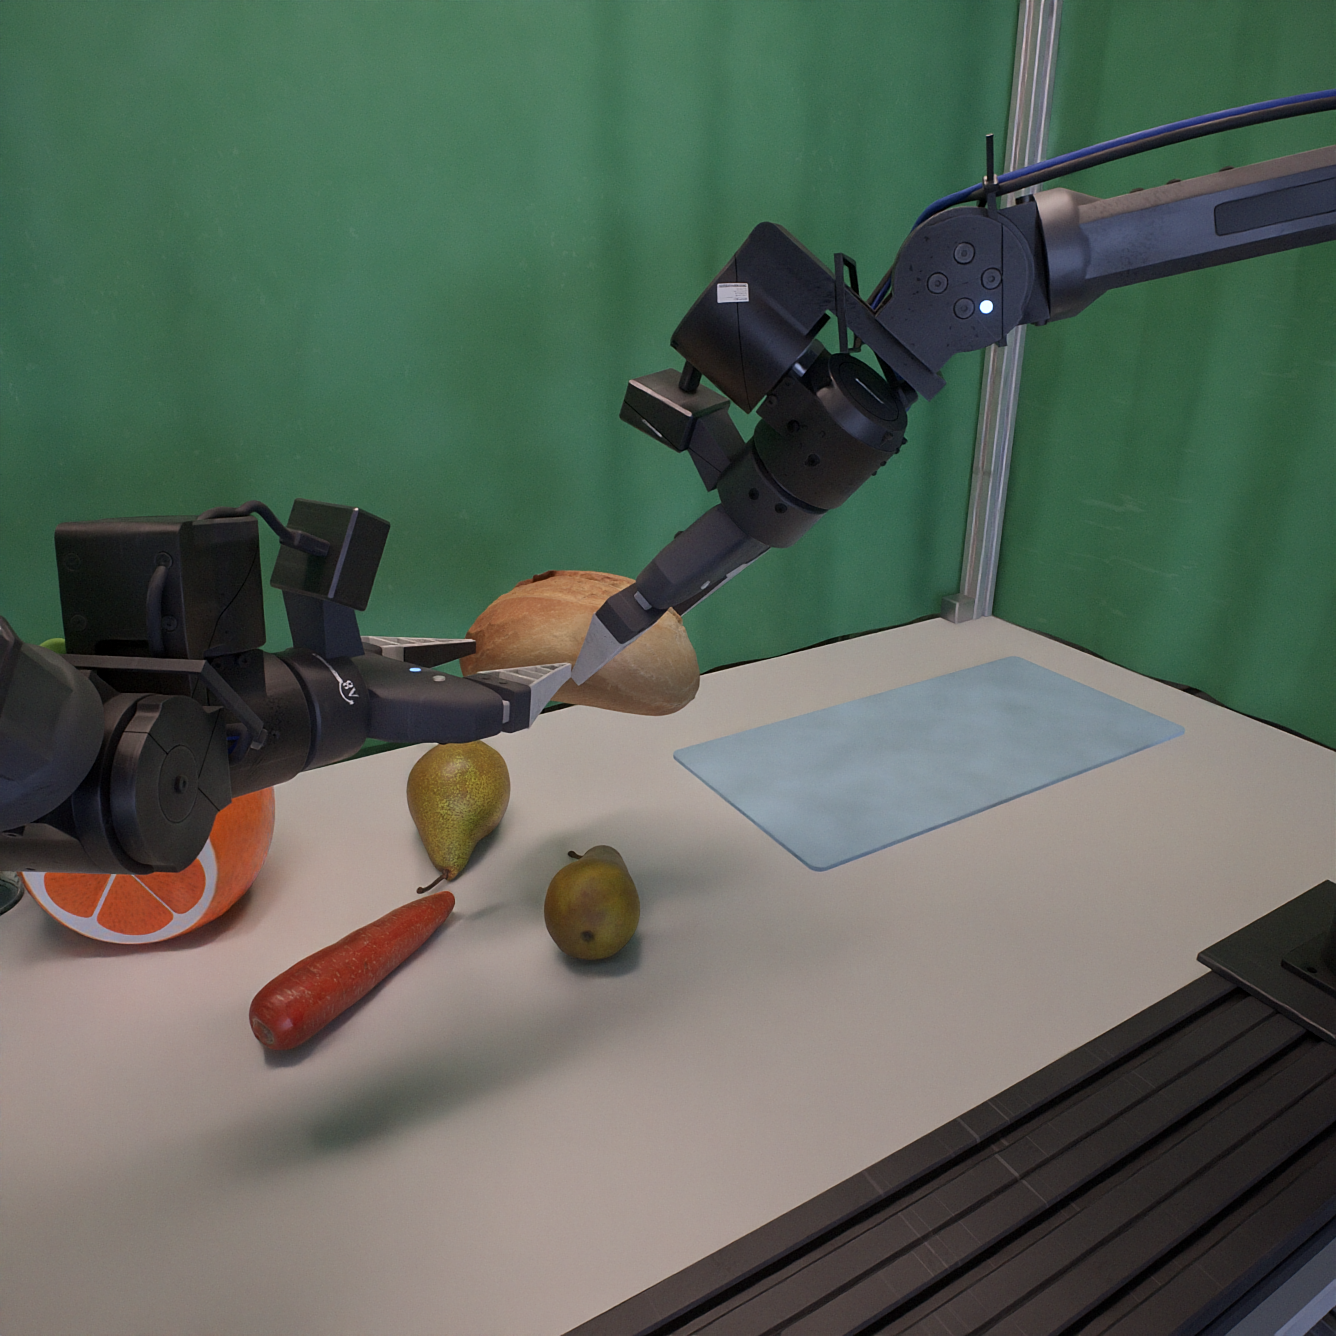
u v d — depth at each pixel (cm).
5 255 64.1
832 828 75.8
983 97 99.1
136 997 59.5
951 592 120.2
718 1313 38.1
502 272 80.8
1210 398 91.1
